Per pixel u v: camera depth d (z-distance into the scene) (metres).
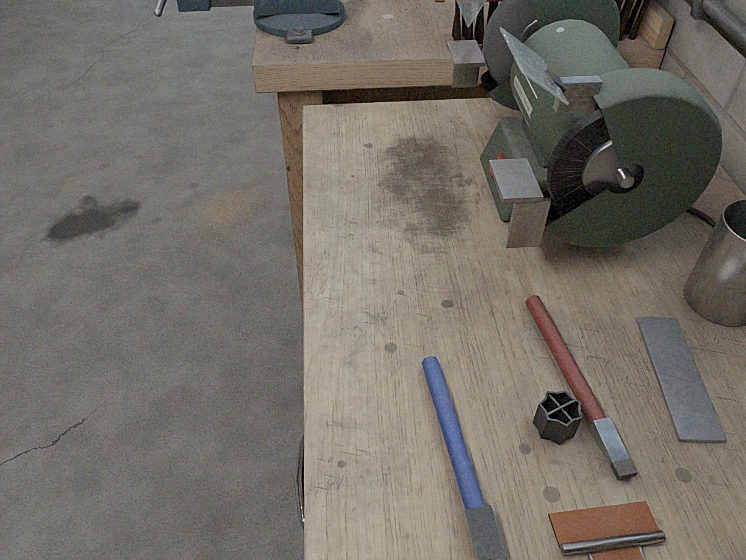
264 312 1.789
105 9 3.242
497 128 0.804
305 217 0.758
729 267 0.594
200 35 3.028
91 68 2.801
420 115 0.917
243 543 1.335
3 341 1.719
